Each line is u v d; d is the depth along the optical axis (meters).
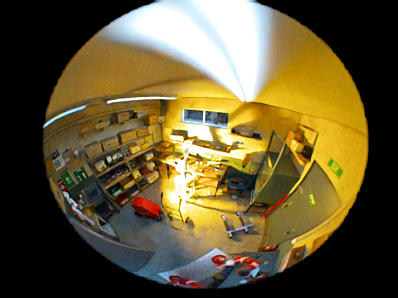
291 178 1.272
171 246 1.030
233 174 2.847
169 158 2.979
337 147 0.445
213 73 0.288
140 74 0.369
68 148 0.596
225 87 0.503
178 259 0.705
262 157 2.317
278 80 0.334
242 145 2.427
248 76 0.223
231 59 0.187
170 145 3.362
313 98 0.336
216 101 2.270
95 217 0.585
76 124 0.756
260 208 1.967
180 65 0.329
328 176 0.507
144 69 0.312
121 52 0.112
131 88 0.687
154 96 1.379
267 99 1.119
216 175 2.393
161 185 2.834
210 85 0.804
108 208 1.282
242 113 2.145
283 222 0.973
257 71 0.211
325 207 0.307
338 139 0.434
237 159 2.620
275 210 1.522
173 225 1.602
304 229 0.383
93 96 0.477
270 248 0.556
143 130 2.219
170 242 1.132
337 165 0.389
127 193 2.002
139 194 2.287
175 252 0.887
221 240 1.289
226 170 2.890
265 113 1.930
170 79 0.577
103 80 0.257
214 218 1.909
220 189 2.909
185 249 1.012
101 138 1.445
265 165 2.320
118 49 0.090
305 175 1.058
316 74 0.110
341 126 0.366
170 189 2.737
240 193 2.599
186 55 0.150
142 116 2.192
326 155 0.658
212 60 0.154
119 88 0.561
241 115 2.172
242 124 2.241
